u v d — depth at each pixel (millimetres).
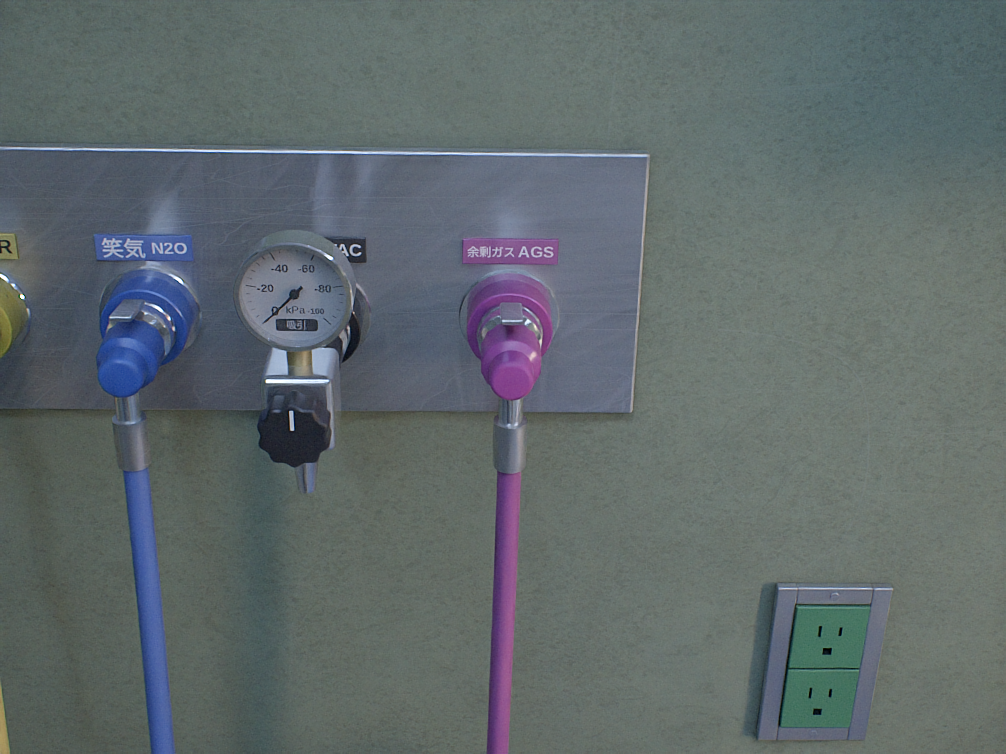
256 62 679
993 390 774
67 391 753
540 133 698
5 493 792
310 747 887
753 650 857
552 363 751
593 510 806
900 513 811
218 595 829
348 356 723
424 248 718
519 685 866
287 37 673
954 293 745
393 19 670
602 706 876
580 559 822
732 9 671
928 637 855
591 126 697
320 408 627
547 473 793
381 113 692
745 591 836
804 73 687
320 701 869
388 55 678
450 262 722
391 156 694
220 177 698
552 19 672
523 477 794
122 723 874
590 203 708
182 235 711
